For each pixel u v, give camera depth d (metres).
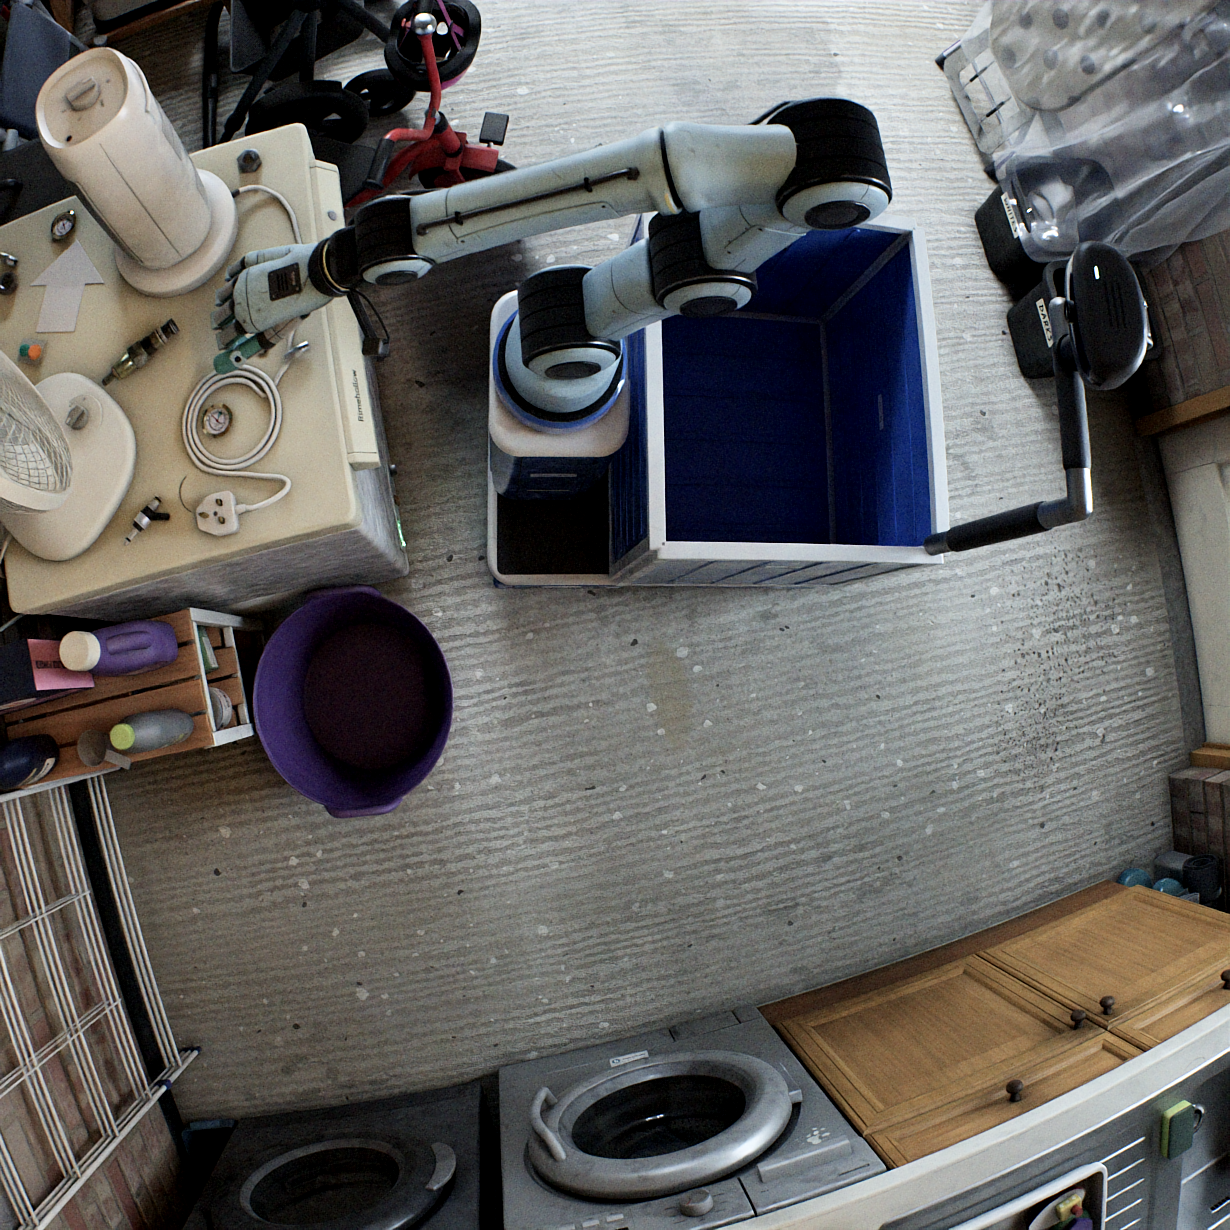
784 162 0.763
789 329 1.907
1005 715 2.173
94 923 1.625
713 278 0.972
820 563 1.470
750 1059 1.678
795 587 2.026
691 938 2.076
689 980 2.075
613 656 2.061
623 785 2.061
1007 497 2.180
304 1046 1.968
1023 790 2.179
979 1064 1.503
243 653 1.917
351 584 1.824
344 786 1.838
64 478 0.818
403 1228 1.377
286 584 1.618
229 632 1.685
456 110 2.027
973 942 2.100
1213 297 1.793
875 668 2.132
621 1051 1.966
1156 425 2.141
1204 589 2.161
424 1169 1.526
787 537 1.901
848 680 2.124
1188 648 2.245
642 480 1.460
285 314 0.948
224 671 1.672
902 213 2.159
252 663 1.919
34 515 1.057
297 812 1.976
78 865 1.624
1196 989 1.442
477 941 2.020
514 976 2.028
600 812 2.054
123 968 1.877
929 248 2.166
